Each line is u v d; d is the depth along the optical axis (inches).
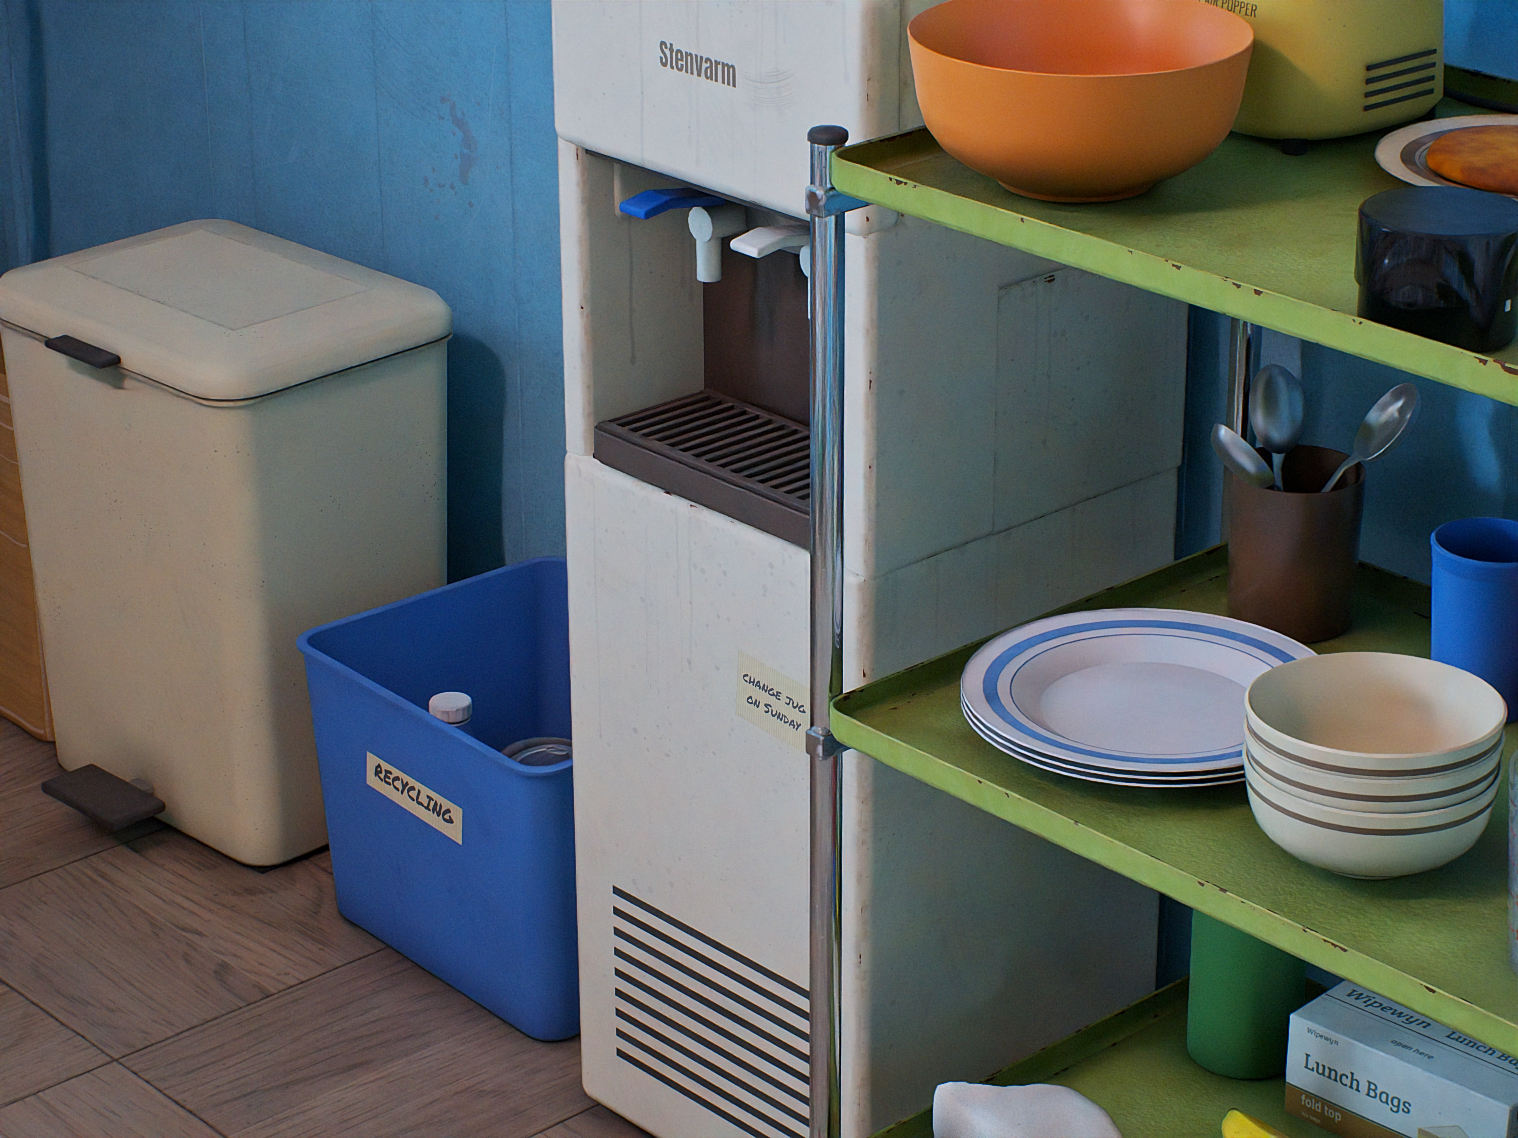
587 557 98.58
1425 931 76.00
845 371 88.63
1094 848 78.93
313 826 120.99
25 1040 110.44
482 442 124.42
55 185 141.74
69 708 125.55
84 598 122.46
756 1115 99.69
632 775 99.77
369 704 111.59
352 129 125.22
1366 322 69.00
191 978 113.93
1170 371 95.95
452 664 118.78
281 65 127.46
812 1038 89.14
